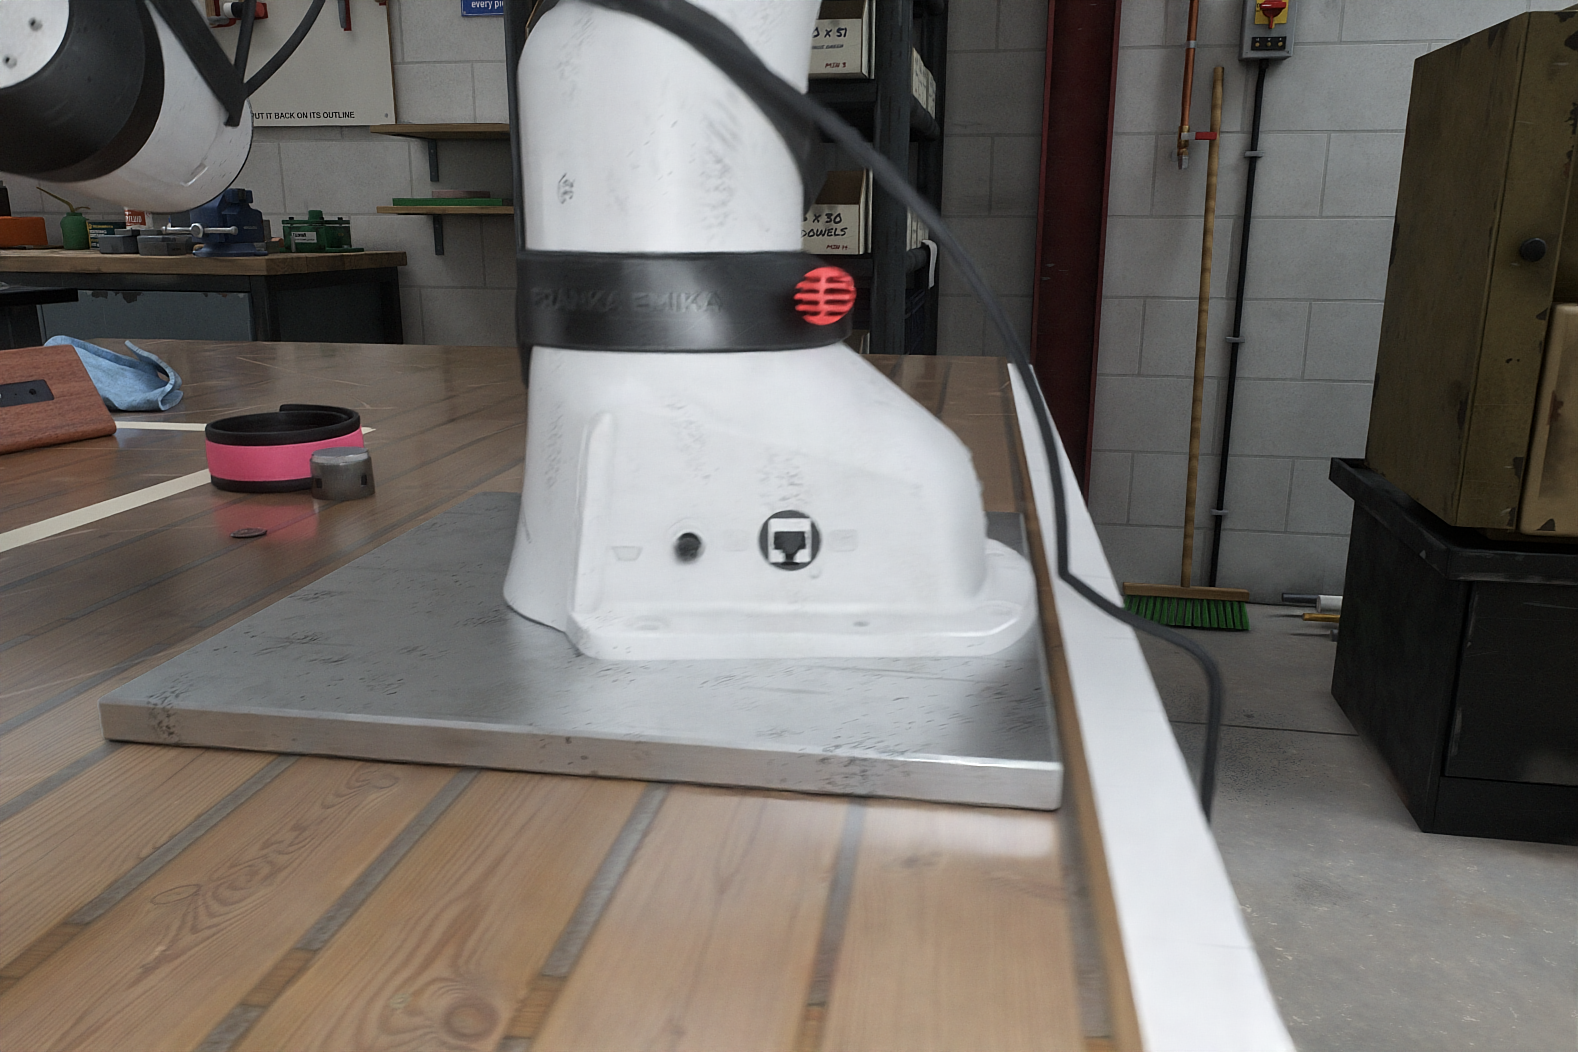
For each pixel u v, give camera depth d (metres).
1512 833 1.931
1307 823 1.989
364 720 0.370
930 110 2.717
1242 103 2.850
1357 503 2.415
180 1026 0.251
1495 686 1.867
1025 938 0.283
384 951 0.277
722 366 0.429
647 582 0.438
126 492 0.740
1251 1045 0.251
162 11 0.489
